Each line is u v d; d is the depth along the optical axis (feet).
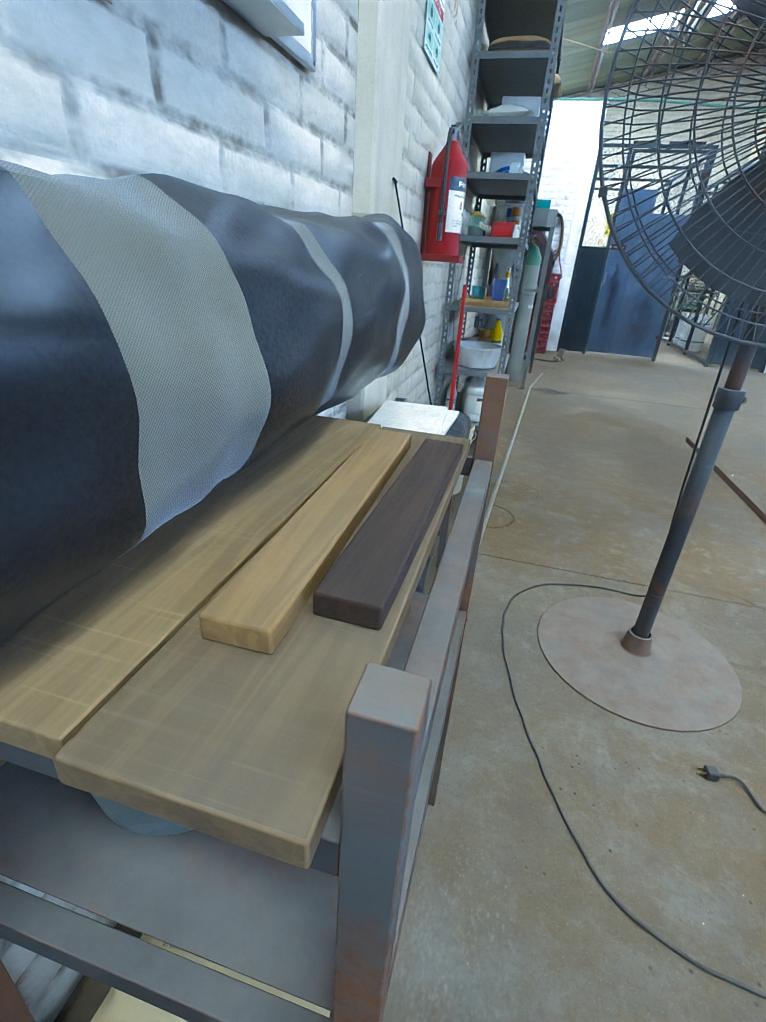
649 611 5.129
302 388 1.813
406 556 1.398
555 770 4.128
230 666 1.083
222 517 1.680
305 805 0.820
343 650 1.149
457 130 6.710
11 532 0.844
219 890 1.594
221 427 1.398
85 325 0.936
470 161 10.371
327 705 1.006
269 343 1.581
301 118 3.436
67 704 0.968
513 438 11.935
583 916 3.203
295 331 1.734
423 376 9.424
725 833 3.746
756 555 7.651
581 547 7.524
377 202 4.686
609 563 7.158
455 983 2.863
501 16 8.655
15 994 2.068
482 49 9.398
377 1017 1.059
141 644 1.125
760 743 4.505
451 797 3.861
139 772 0.853
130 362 1.045
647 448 12.125
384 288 2.640
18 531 0.856
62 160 1.835
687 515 4.627
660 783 4.083
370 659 1.129
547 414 14.404
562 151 22.531
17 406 0.821
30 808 1.784
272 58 2.955
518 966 2.952
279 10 2.511
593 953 3.031
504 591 6.370
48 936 1.470
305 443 2.391
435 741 2.143
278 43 2.957
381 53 4.132
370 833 0.792
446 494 1.965
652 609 5.107
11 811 1.771
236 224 1.605
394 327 3.090
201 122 2.493
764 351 23.620
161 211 1.339
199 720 0.954
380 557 1.382
